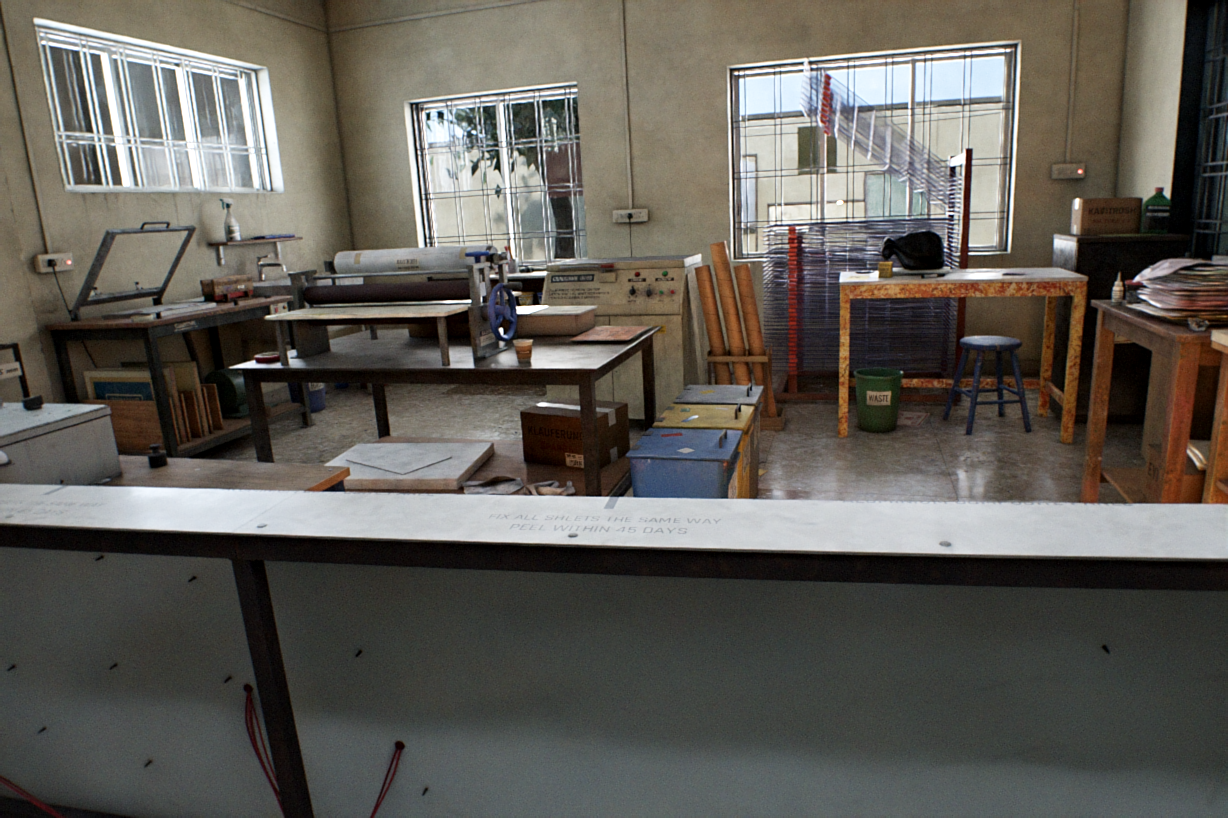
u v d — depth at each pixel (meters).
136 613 0.858
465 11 5.507
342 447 4.241
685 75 5.212
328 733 0.849
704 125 5.261
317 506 0.733
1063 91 4.622
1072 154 4.694
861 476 3.358
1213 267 2.124
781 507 0.671
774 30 4.989
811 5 4.891
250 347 5.170
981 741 0.709
